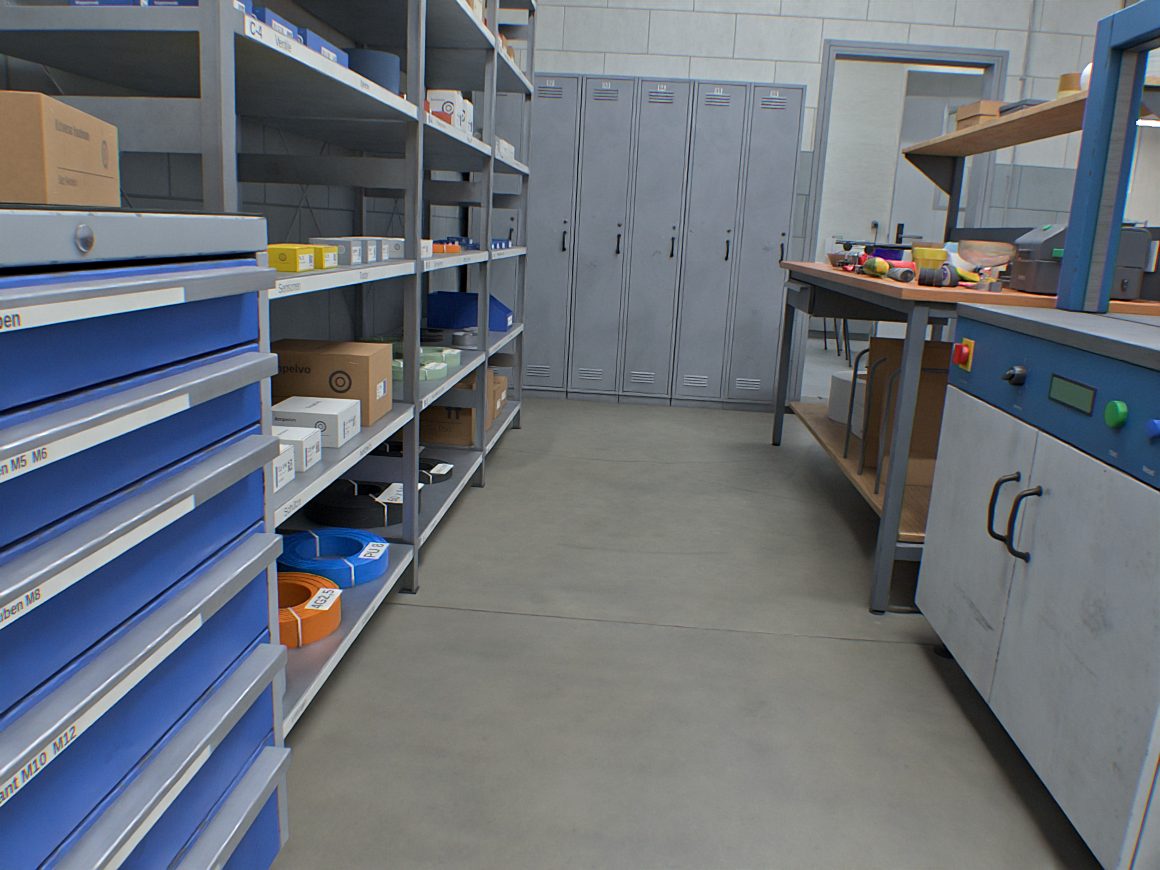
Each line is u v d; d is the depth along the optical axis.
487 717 1.752
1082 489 1.388
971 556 1.829
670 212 4.773
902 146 5.418
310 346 1.990
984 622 1.736
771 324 4.871
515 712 1.776
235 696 0.971
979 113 3.106
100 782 0.757
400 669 1.921
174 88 1.650
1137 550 1.220
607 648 2.074
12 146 0.686
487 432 3.562
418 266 2.138
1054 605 1.453
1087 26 4.812
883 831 1.461
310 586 1.850
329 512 2.379
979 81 5.284
